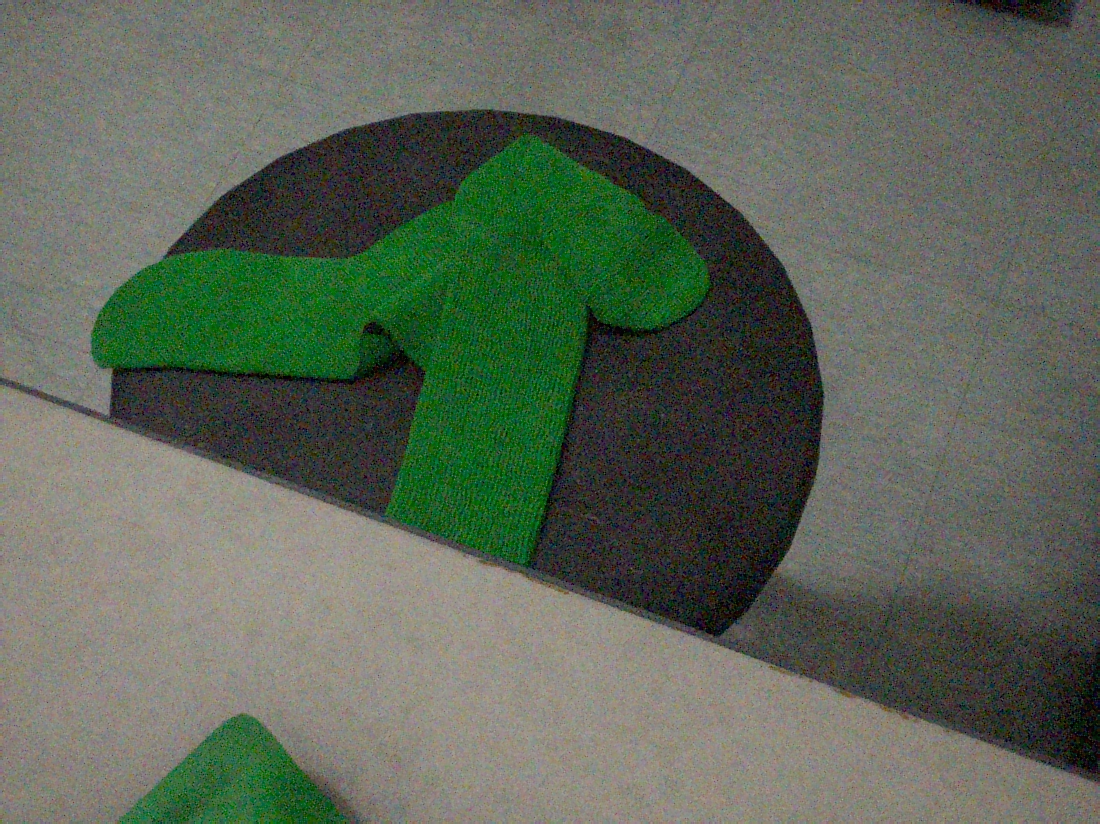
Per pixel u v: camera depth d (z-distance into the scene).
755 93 1.529
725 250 0.869
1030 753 0.437
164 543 0.467
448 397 0.810
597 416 0.817
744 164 1.488
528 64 1.547
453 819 0.428
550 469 0.796
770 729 0.439
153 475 0.477
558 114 1.517
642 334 0.840
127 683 0.446
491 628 0.454
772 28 1.568
